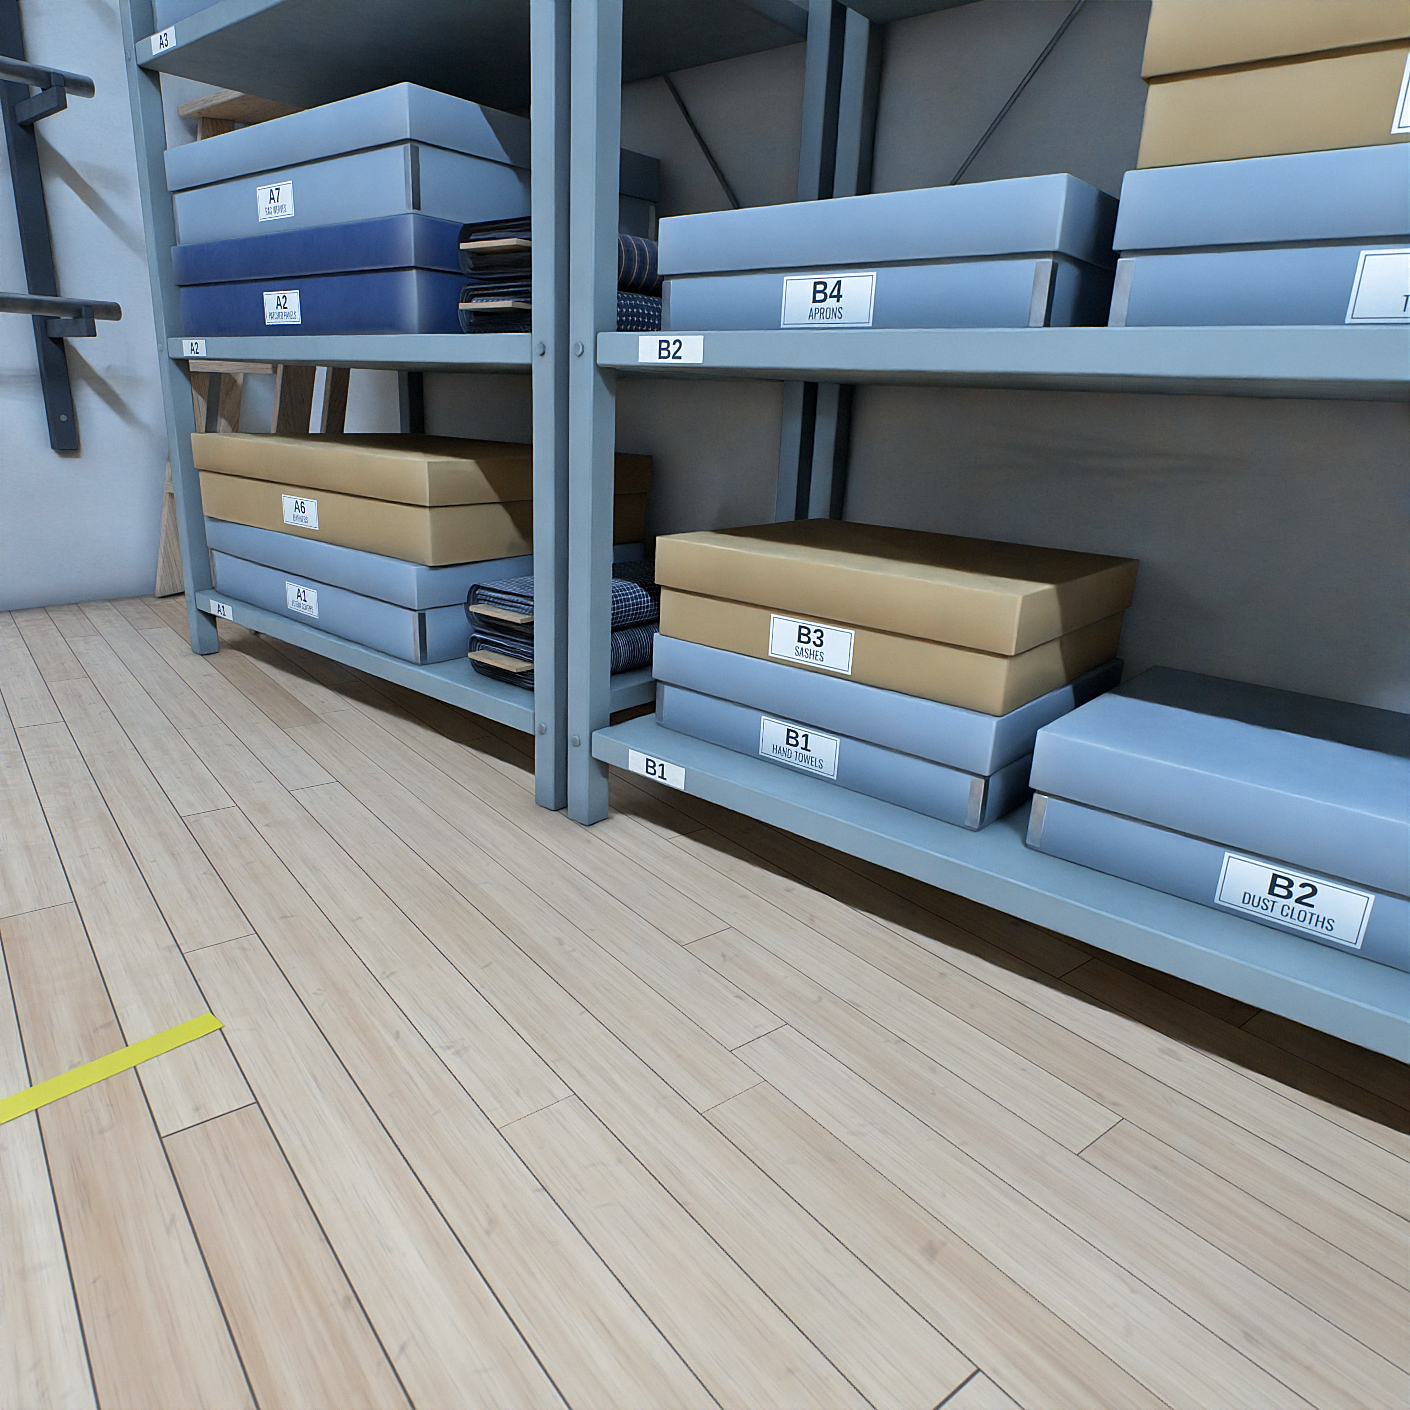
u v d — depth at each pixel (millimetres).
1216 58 594
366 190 1112
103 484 1952
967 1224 559
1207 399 987
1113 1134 634
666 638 1002
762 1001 759
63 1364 456
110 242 1865
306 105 1530
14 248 1755
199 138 1900
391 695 1466
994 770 798
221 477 1475
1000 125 1064
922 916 897
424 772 1179
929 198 718
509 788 1143
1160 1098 670
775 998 764
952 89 1090
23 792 1073
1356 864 634
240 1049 678
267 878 912
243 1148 591
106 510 1967
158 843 970
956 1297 513
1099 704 833
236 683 1490
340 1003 733
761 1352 478
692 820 1079
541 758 1077
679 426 1446
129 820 1017
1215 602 1021
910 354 703
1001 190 683
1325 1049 730
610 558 983
